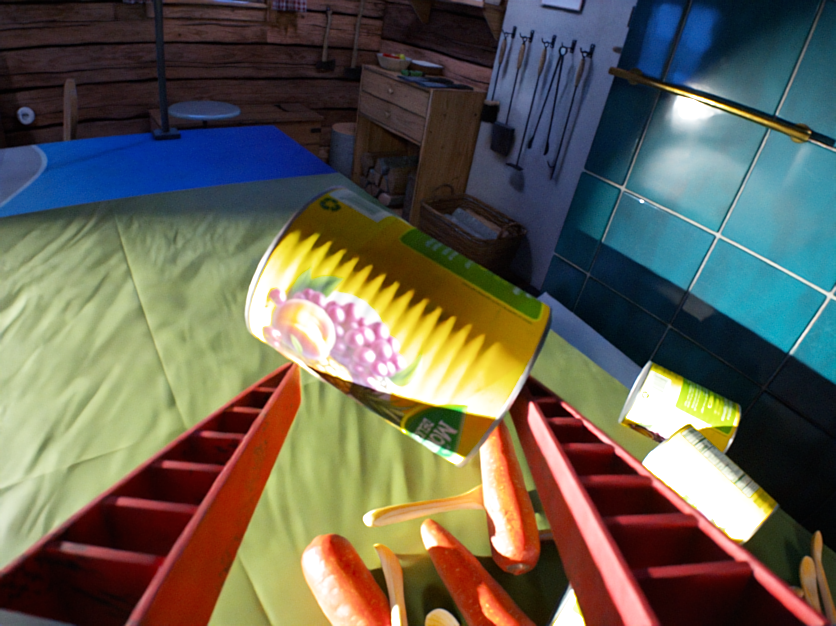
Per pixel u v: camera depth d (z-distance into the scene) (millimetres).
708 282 857
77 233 634
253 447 124
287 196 852
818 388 732
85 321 487
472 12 2394
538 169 2271
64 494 323
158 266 600
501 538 332
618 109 914
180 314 527
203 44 2413
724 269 826
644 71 849
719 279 838
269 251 164
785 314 755
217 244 671
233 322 533
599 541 92
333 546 300
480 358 155
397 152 2983
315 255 163
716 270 839
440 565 317
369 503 374
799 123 664
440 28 2607
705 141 797
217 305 553
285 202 828
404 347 157
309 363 176
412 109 2346
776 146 704
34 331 458
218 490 100
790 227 718
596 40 1854
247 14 2439
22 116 2009
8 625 59
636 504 112
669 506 105
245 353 494
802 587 343
